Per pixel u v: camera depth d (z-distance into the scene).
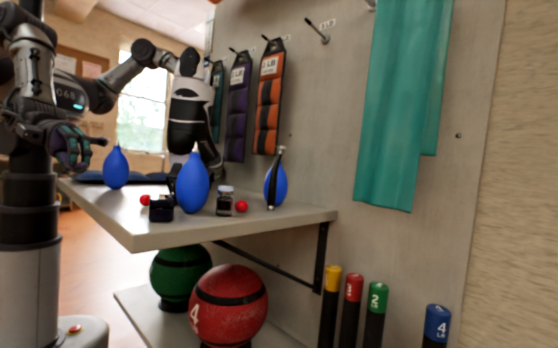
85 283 1.717
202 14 3.690
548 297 0.408
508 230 0.441
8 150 0.704
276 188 0.543
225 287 0.598
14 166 0.734
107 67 3.940
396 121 0.465
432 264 0.500
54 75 0.718
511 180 0.439
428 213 0.506
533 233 0.420
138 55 0.893
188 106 0.523
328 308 0.566
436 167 0.498
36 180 0.751
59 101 0.718
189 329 0.721
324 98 0.674
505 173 0.444
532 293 0.420
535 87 0.421
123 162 0.619
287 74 0.763
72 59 3.650
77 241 2.434
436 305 0.448
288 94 0.759
